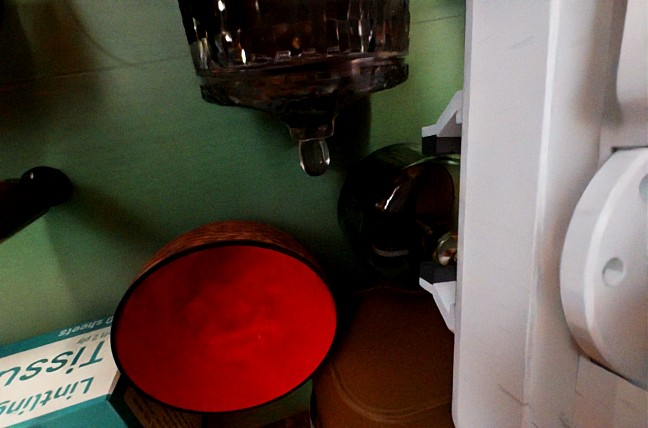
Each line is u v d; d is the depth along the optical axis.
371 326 0.194
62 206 0.175
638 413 0.070
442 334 0.184
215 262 0.198
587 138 0.079
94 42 0.150
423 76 0.197
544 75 0.087
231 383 0.192
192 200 0.191
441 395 0.159
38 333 0.199
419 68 0.194
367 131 0.202
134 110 0.165
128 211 0.184
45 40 0.146
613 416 0.074
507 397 0.108
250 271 0.208
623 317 0.069
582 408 0.082
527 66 0.092
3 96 0.150
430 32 0.187
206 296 0.204
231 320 0.213
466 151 0.120
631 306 0.069
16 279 0.183
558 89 0.086
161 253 0.142
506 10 0.098
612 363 0.071
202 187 0.190
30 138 0.159
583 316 0.068
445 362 0.168
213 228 0.152
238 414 0.272
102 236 0.186
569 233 0.070
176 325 0.194
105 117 0.163
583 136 0.080
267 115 0.183
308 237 0.221
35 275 0.185
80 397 0.150
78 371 0.164
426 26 0.186
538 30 0.088
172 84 0.165
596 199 0.066
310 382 0.279
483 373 0.119
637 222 0.066
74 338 0.190
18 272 0.182
